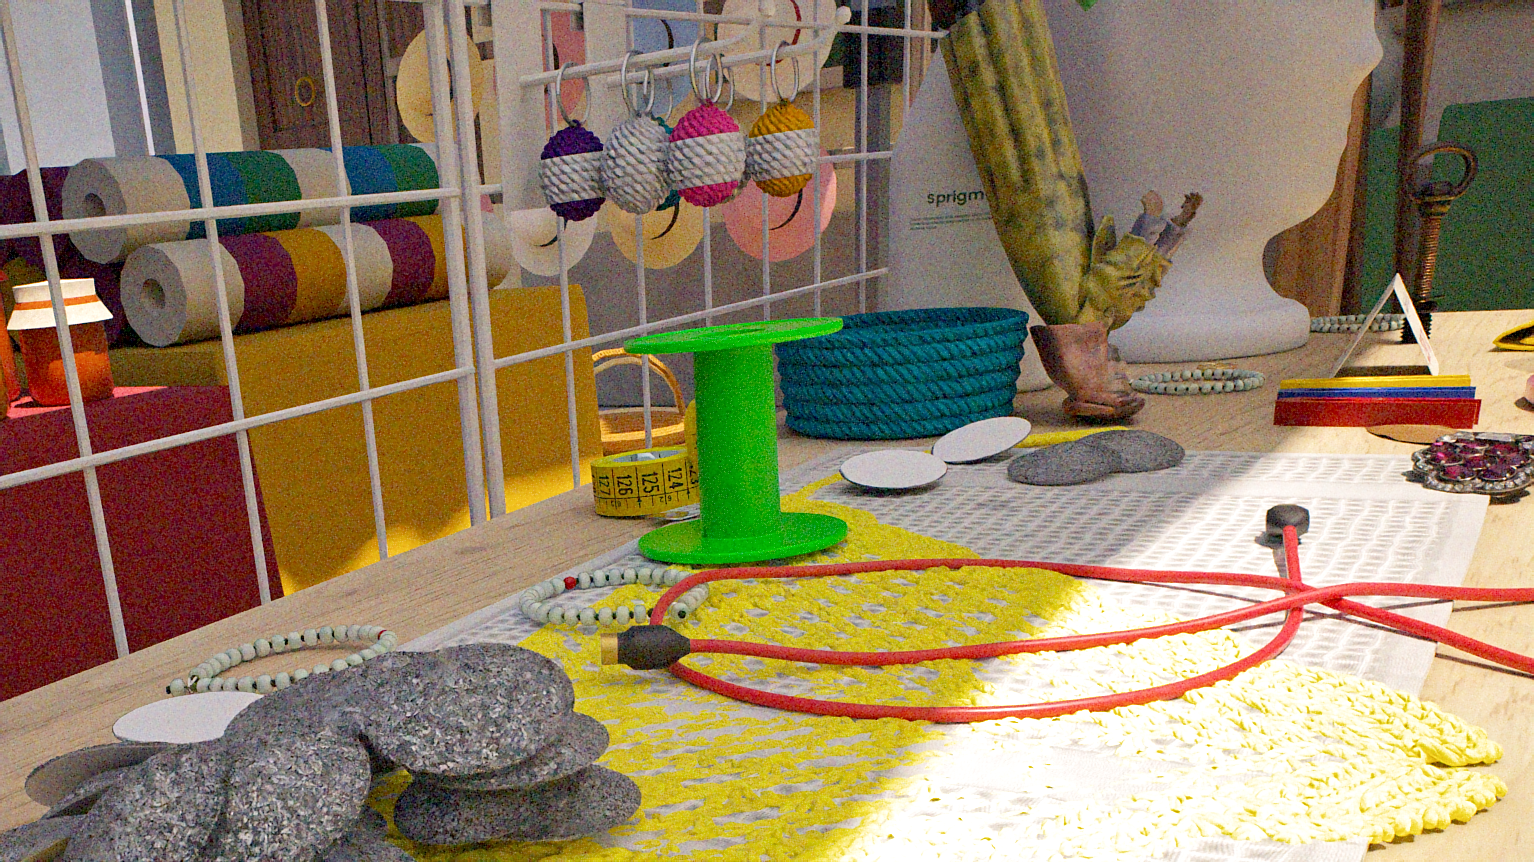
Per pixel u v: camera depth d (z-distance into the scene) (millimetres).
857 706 326
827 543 466
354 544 1747
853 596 420
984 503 519
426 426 1831
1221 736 296
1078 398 659
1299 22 743
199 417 1151
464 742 261
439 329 1825
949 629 383
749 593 429
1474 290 2623
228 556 1190
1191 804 266
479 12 632
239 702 357
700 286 5116
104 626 1099
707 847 272
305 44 5930
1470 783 265
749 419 467
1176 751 293
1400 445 560
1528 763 281
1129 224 827
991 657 359
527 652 283
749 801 289
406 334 1777
